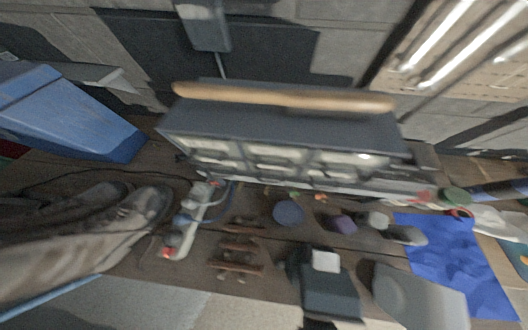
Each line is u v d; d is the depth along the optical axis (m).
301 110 0.190
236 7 0.277
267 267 0.351
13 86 0.268
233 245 0.349
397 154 0.164
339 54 0.331
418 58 0.281
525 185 0.388
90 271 0.303
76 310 0.906
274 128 0.181
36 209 0.376
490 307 0.316
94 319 0.886
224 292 0.326
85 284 0.972
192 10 0.270
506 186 0.419
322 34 0.300
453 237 0.388
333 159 0.197
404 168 0.254
